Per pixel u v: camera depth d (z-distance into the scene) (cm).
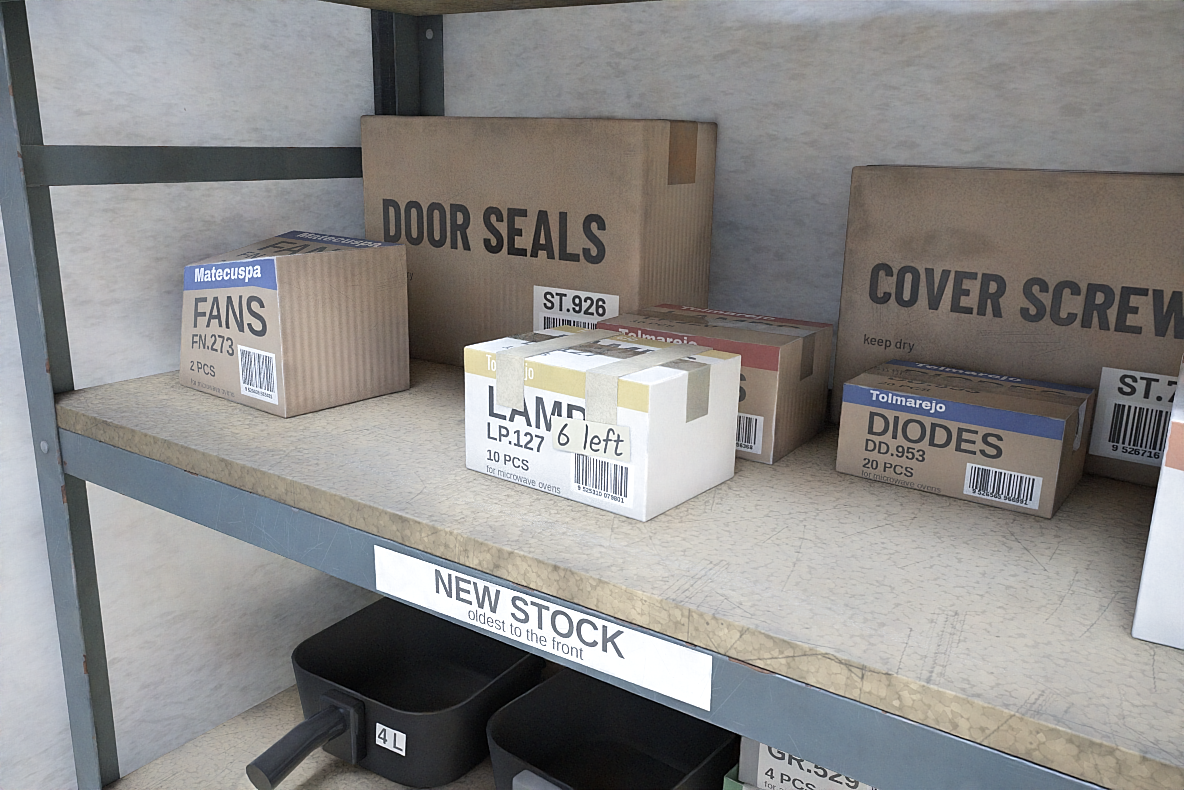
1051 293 63.2
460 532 52.7
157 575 96.7
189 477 66.5
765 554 50.8
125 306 89.4
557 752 92.3
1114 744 35.5
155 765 90.4
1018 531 54.6
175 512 68.4
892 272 69.0
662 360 57.6
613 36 93.4
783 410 64.7
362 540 57.4
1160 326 59.9
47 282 76.2
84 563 82.5
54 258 76.3
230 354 75.5
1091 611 45.5
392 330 78.8
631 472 54.3
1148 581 42.2
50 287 76.4
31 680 88.1
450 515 55.0
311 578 113.3
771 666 43.0
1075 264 62.0
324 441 67.5
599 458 55.6
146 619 96.6
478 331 87.3
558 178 79.3
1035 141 74.7
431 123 85.2
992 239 64.7
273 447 66.0
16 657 86.7
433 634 107.7
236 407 75.2
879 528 54.5
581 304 80.6
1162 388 60.5
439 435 69.4
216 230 95.7
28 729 88.7
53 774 91.4
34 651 87.9
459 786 88.2
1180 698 38.6
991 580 48.4
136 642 96.1
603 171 76.9
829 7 81.4
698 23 88.3
